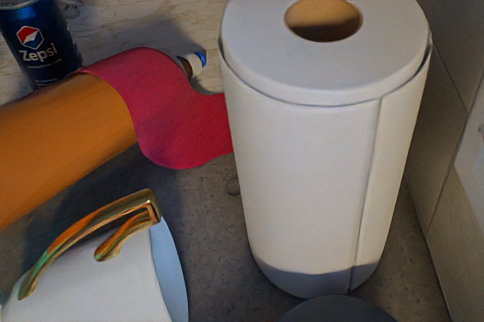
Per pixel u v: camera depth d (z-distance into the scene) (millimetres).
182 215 404
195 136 457
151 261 290
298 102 211
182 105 454
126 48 569
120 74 401
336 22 269
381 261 372
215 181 429
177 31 593
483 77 264
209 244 384
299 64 218
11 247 385
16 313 285
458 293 324
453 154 317
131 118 394
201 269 369
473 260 295
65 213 407
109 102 379
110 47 571
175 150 435
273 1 256
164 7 632
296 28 267
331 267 314
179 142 441
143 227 294
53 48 471
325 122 214
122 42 578
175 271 361
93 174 436
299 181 248
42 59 470
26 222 401
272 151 239
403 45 227
